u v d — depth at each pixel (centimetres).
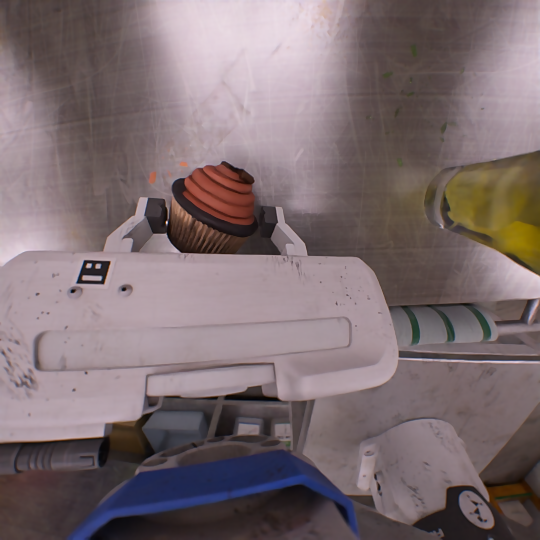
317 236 18.9
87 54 14.7
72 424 7.0
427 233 18.3
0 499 75.7
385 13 13.2
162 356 8.7
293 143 16.5
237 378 7.7
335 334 11.0
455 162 16.2
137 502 5.1
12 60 14.9
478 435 32.3
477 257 18.8
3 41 14.4
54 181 18.2
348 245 19.0
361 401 29.9
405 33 13.6
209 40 14.3
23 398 6.7
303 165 17.0
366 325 11.2
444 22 13.2
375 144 16.2
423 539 9.1
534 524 168.6
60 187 18.4
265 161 17.0
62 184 18.3
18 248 20.7
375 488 33.3
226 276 10.8
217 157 17.0
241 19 13.8
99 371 7.7
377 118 15.5
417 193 17.2
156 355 8.7
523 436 158.7
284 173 17.2
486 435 32.3
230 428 132.8
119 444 131.5
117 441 133.0
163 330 9.2
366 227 18.4
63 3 13.6
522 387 28.3
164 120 16.2
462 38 13.4
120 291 9.2
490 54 13.6
